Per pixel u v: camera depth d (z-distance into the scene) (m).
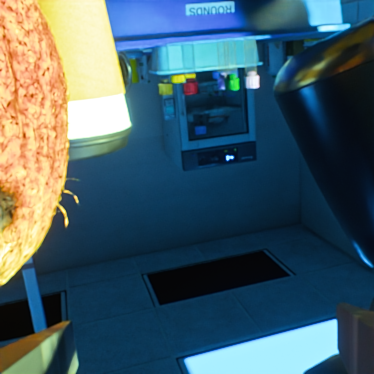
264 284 3.629
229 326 3.122
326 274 3.703
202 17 0.368
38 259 4.090
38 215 0.149
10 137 0.128
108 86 0.261
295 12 0.385
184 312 3.334
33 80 0.135
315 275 3.701
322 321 3.123
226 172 4.404
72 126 0.253
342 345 0.091
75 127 0.253
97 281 3.911
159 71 0.763
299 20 0.387
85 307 3.513
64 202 4.029
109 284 3.837
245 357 2.817
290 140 4.515
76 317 3.387
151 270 4.030
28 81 0.132
